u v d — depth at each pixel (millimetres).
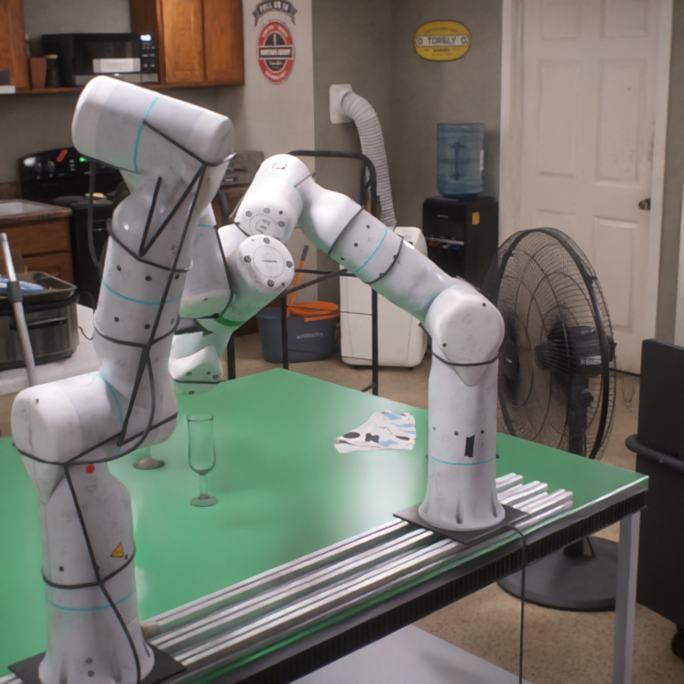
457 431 2028
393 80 6926
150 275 1414
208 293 1706
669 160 5582
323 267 6836
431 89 6701
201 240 1730
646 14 5632
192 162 1354
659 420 3103
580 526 2198
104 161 1404
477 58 6394
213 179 1385
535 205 6355
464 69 6481
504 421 3909
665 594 3174
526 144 6328
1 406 5723
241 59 6950
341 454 2556
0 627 1809
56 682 1558
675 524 3103
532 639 3393
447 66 6575
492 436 2057
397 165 7028
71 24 6533
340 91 6654
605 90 5879
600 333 3206
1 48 5961
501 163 6372
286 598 1835
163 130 1352
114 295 1438
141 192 1401
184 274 1453
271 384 3100
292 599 1852
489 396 2028
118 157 1379
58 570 1525
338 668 2820
